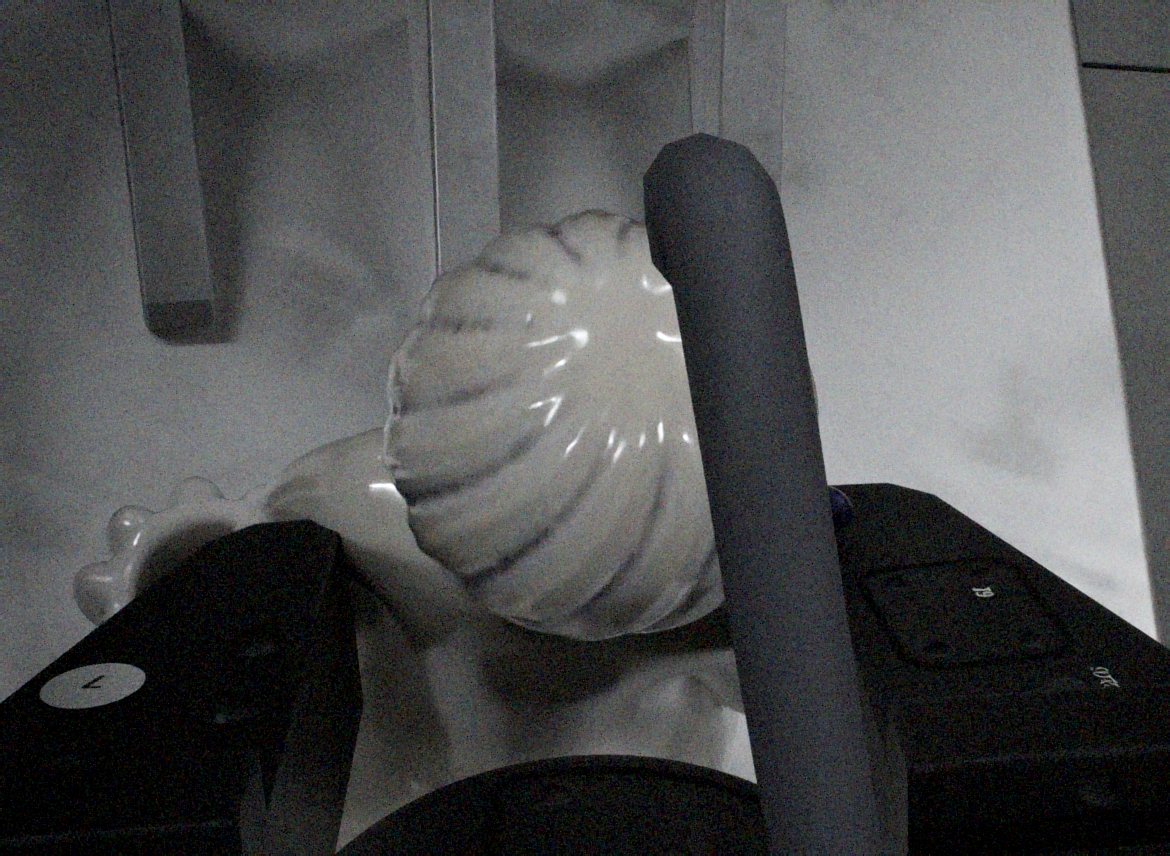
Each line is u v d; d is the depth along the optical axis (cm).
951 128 44.2
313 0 41.7
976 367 42.1
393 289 39.7
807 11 44.5
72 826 17.8
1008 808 18.8
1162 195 151.8
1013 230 43.6
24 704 21.4
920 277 42.6
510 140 41.5
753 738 9.7
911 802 18.6
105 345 37.9
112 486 36.9
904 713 19.4
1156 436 143.8
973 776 18.6
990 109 44.6
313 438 38.2
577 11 43.1
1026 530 40.9
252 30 41.1
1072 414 42.2
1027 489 41.3
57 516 36.5
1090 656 22.0
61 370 37.5
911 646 22.2
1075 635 22.5
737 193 9.0
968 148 44.1
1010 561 24.3
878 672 21.7
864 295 42.1
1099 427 42.2
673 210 9.0
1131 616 40.7
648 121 42.5
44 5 40.2
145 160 37.0
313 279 39.4
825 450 40.6
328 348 38.9
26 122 39.2
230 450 37.7
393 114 41.1
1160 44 157.1
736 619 9.5
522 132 41.7
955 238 43.1
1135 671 21.7
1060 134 44.8
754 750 9.8
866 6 44.9
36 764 20.2
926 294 42.5
